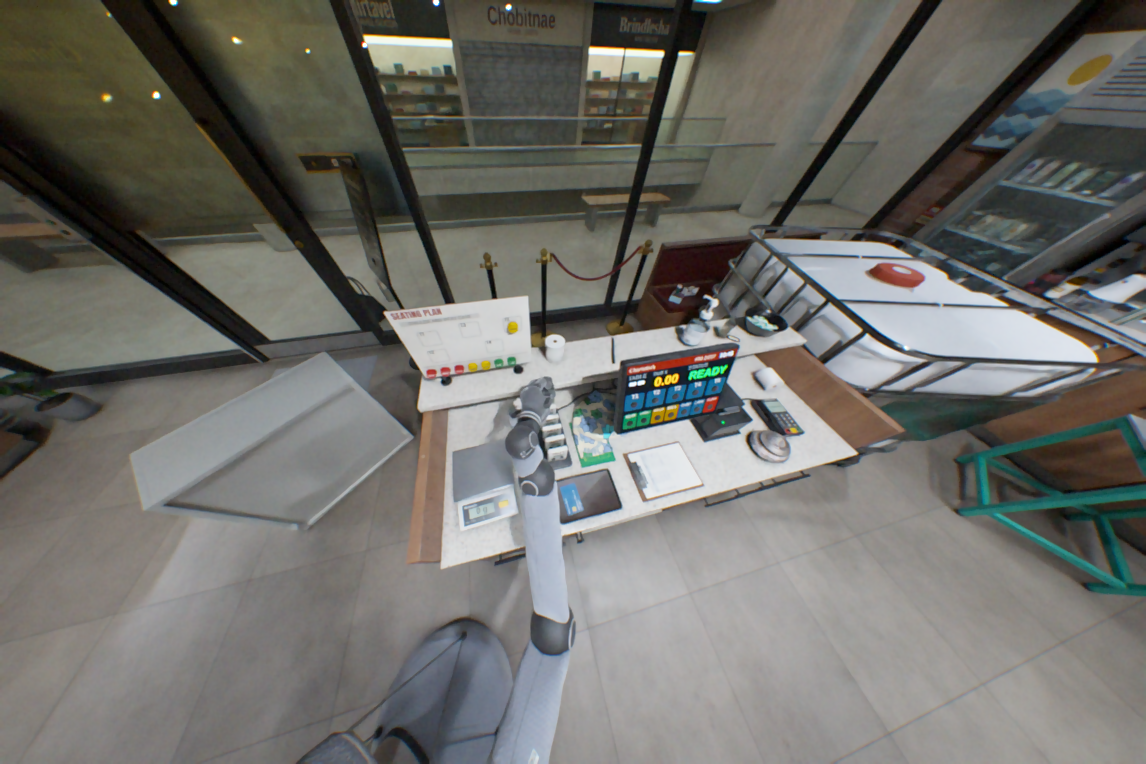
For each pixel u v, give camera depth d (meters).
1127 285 1.383
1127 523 1.469
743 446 0.896
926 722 1.055
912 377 0.983
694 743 1.011
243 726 1.016
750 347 0.980
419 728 0.918
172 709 1.040
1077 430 1.386
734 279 1.716
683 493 0.789
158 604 1.243
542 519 0.525
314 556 1.379
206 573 1.324
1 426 1.703
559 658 0.550
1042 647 1.205
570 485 0.794
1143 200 1.324
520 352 0.792
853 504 1.604
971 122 2.062
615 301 3.041
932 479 1.717
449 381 0.834
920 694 1.104
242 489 1.097
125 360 2.278
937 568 1.397
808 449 0.893
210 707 1.045
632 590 1.312
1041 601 1.314
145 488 0.909
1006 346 0.945
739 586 1.330
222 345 2.426
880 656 1.176
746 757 0.992
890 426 0.799
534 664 0.540
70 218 1.336
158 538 1.418
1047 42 1.750
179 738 0.995
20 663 1.112
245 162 1.320
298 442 1.196
